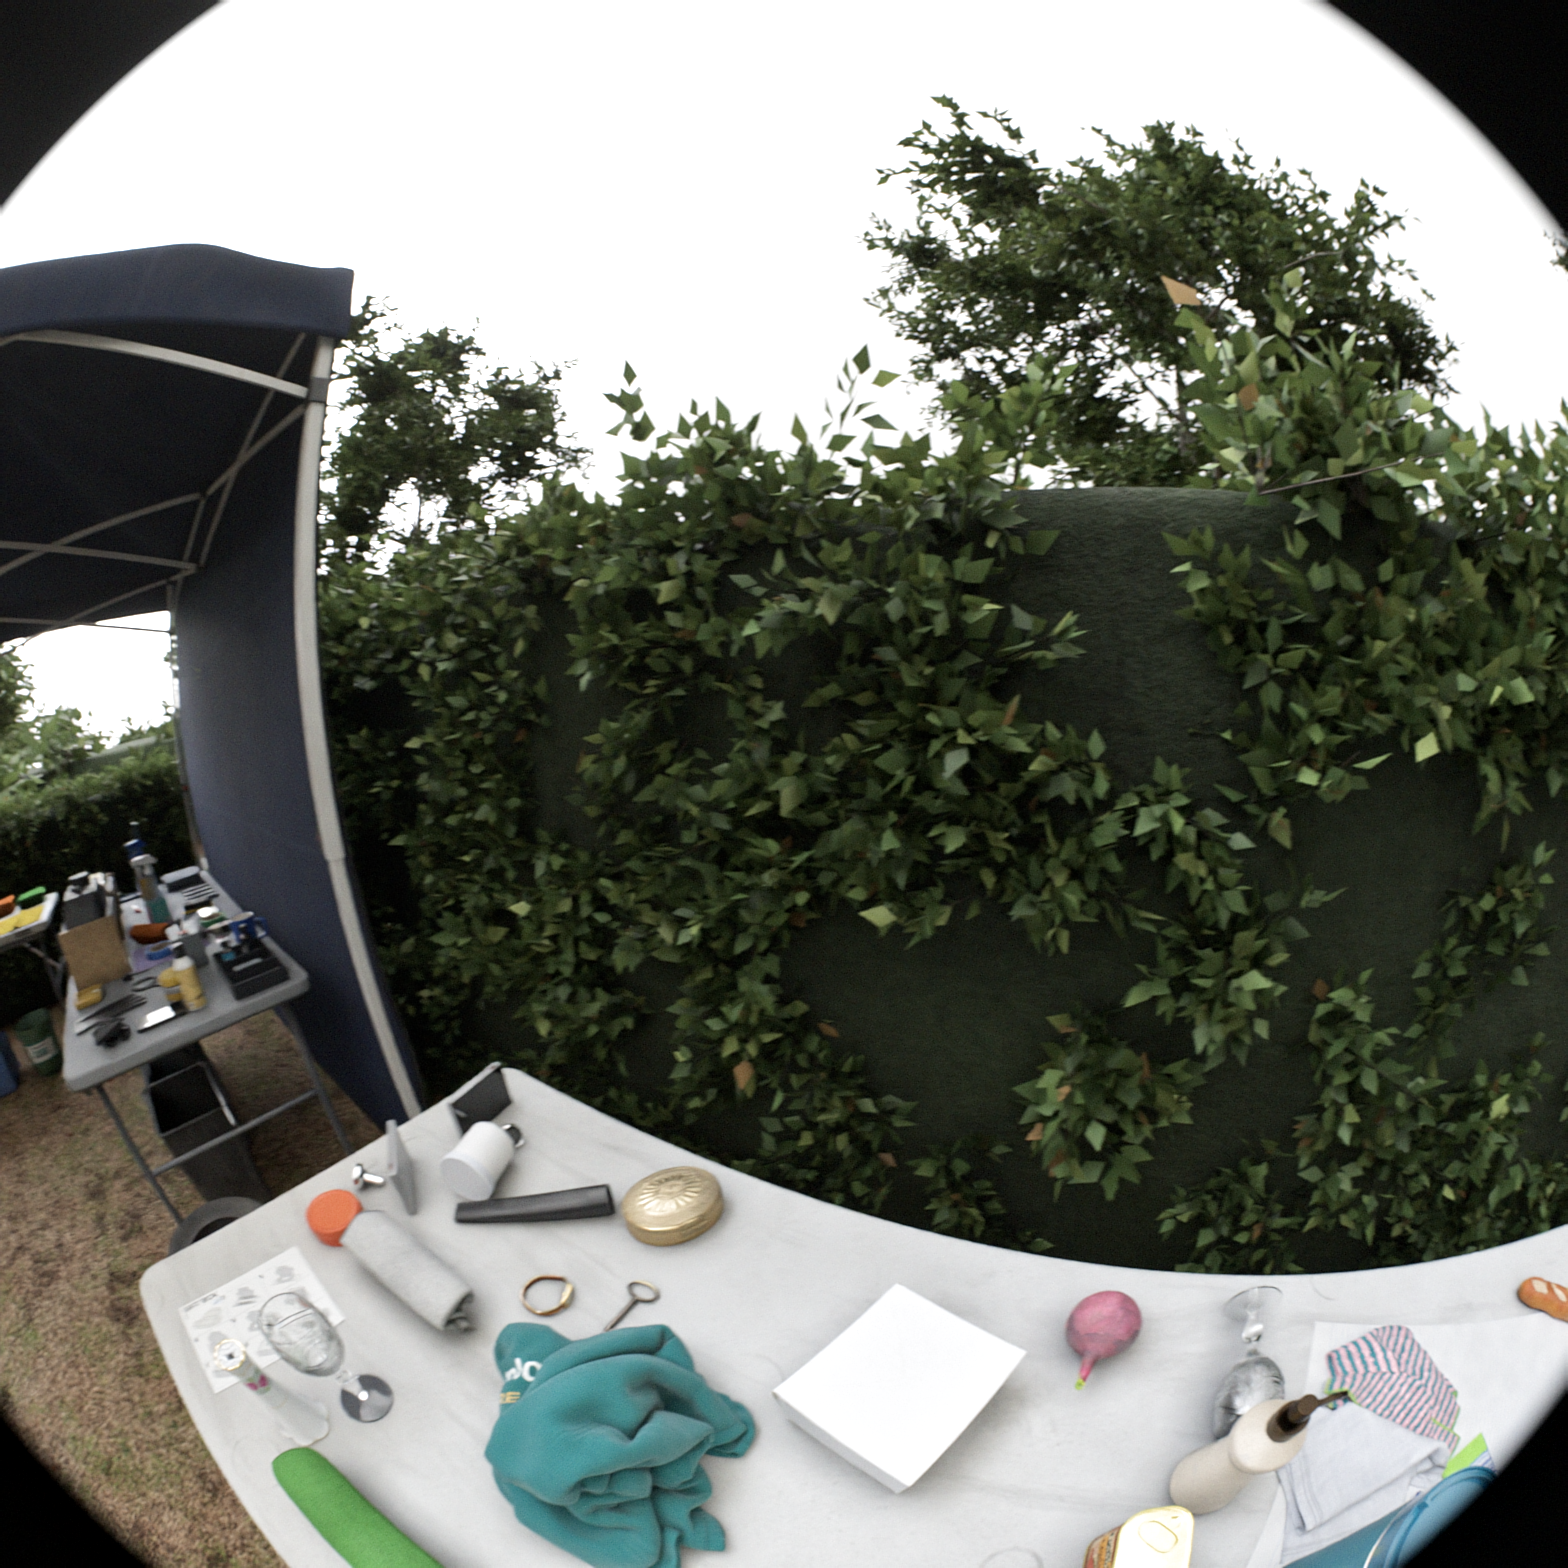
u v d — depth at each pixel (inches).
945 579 26.69
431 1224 21.57
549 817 43.90
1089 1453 10.01
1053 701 25.61
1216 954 19.96
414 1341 14.97
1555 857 11.79
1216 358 13.68
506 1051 56.74
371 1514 5.96
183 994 35.62
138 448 40.23
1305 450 14.32
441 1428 11.35
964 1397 12.09
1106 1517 7.19
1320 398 12.99
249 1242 16.86
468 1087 28.46
